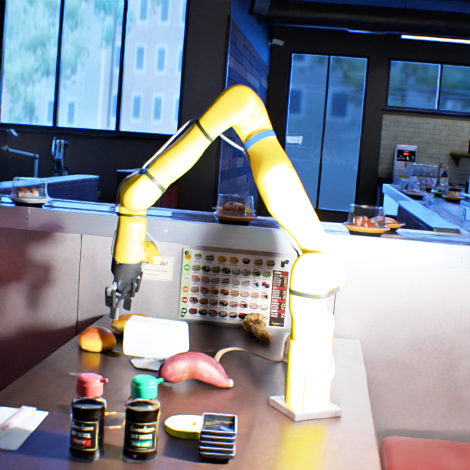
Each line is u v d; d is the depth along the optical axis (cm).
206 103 673.1
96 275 252.9
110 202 690.6
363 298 243.9
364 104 1095.2
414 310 242.4
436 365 243.2
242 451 146.8
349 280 243.9
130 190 181.8
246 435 155.3
